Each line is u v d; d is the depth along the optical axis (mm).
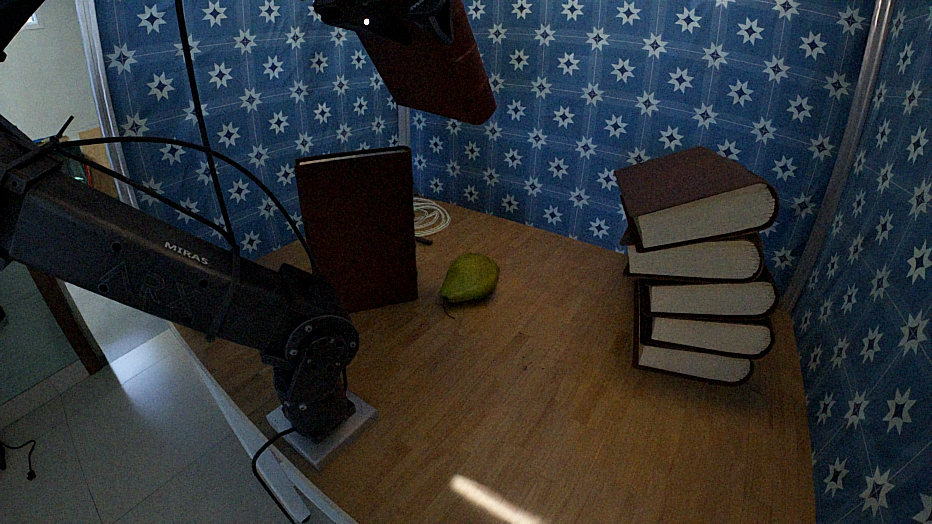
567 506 280
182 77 412
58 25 2132
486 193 793
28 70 2048
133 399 1090
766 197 297
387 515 270
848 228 366
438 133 796
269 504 869
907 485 148
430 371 420
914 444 157
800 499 251
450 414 368
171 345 1373
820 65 369
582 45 559
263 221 612
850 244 352
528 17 584
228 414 581
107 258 165
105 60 315
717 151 512
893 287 240
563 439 342
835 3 321
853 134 368
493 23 623
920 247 209
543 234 735
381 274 494
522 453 329
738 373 383
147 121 391
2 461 706
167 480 857
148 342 1367
